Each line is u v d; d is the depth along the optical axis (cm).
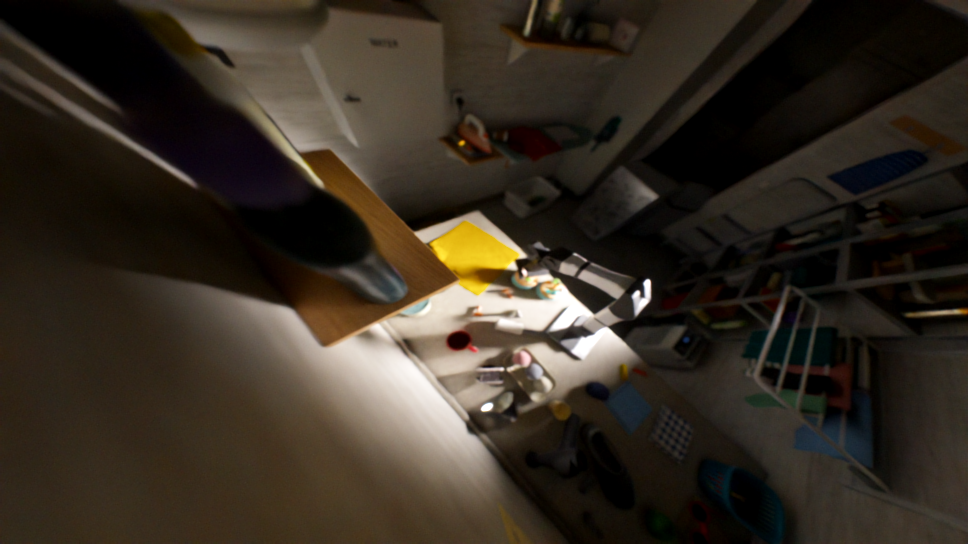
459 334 76.1
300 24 40.3
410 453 25.6
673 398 85.6
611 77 169.4
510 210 234.2
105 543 6.8
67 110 21.4
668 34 138.7
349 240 15.8
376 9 65.4
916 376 81.7
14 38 23.3
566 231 240.9
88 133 21.4
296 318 27.6
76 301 10.7
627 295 47.6
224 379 13.9
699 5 124.4
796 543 64.1
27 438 7.0
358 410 23.5
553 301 92.8
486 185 206.0
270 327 21.8
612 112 185.8
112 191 18.2
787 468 79.3
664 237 273.9
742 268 162.3
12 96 17.1
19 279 9.6
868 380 81.0
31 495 6.4
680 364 142.0
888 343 96.5
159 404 10.3
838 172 154.0
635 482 68.7
